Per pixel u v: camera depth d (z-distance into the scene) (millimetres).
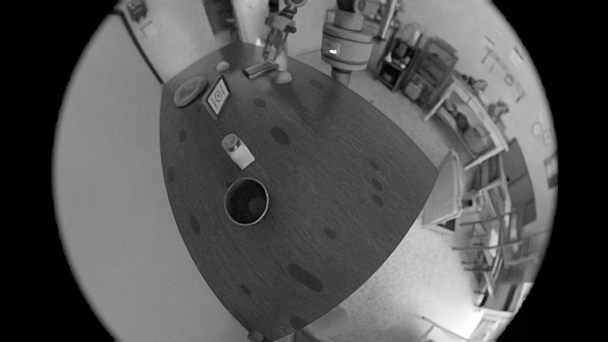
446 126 1452
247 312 222
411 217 309
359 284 254
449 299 596
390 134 405
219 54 693
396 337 540
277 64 526
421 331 498
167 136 414
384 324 642
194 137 403
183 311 116
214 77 549
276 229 306
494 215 657
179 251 238
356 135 399
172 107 486
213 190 336
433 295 679
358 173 355
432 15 498
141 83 314
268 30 2125
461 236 877
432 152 1258
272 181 347
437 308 591
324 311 230
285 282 260
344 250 288
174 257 208
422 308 642
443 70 932
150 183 262
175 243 243
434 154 1249
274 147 382
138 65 268
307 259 281
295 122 414
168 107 492
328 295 247
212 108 379
